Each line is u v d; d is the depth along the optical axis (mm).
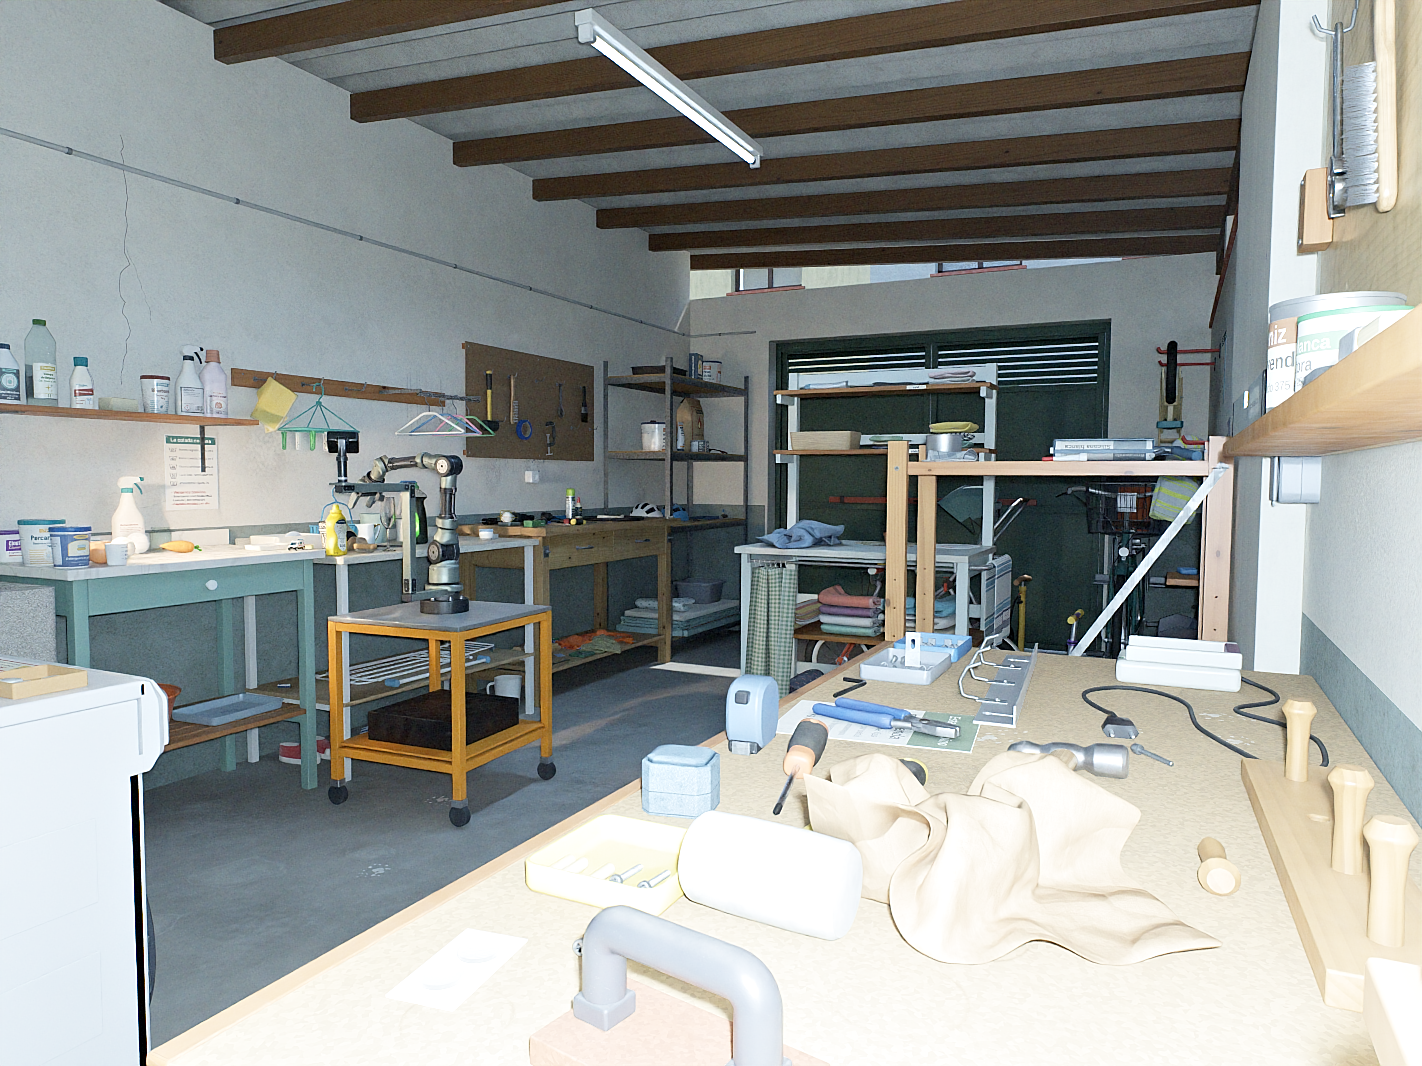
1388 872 495
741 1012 379
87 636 2699
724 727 4296
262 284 3770
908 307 6342
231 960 2210
